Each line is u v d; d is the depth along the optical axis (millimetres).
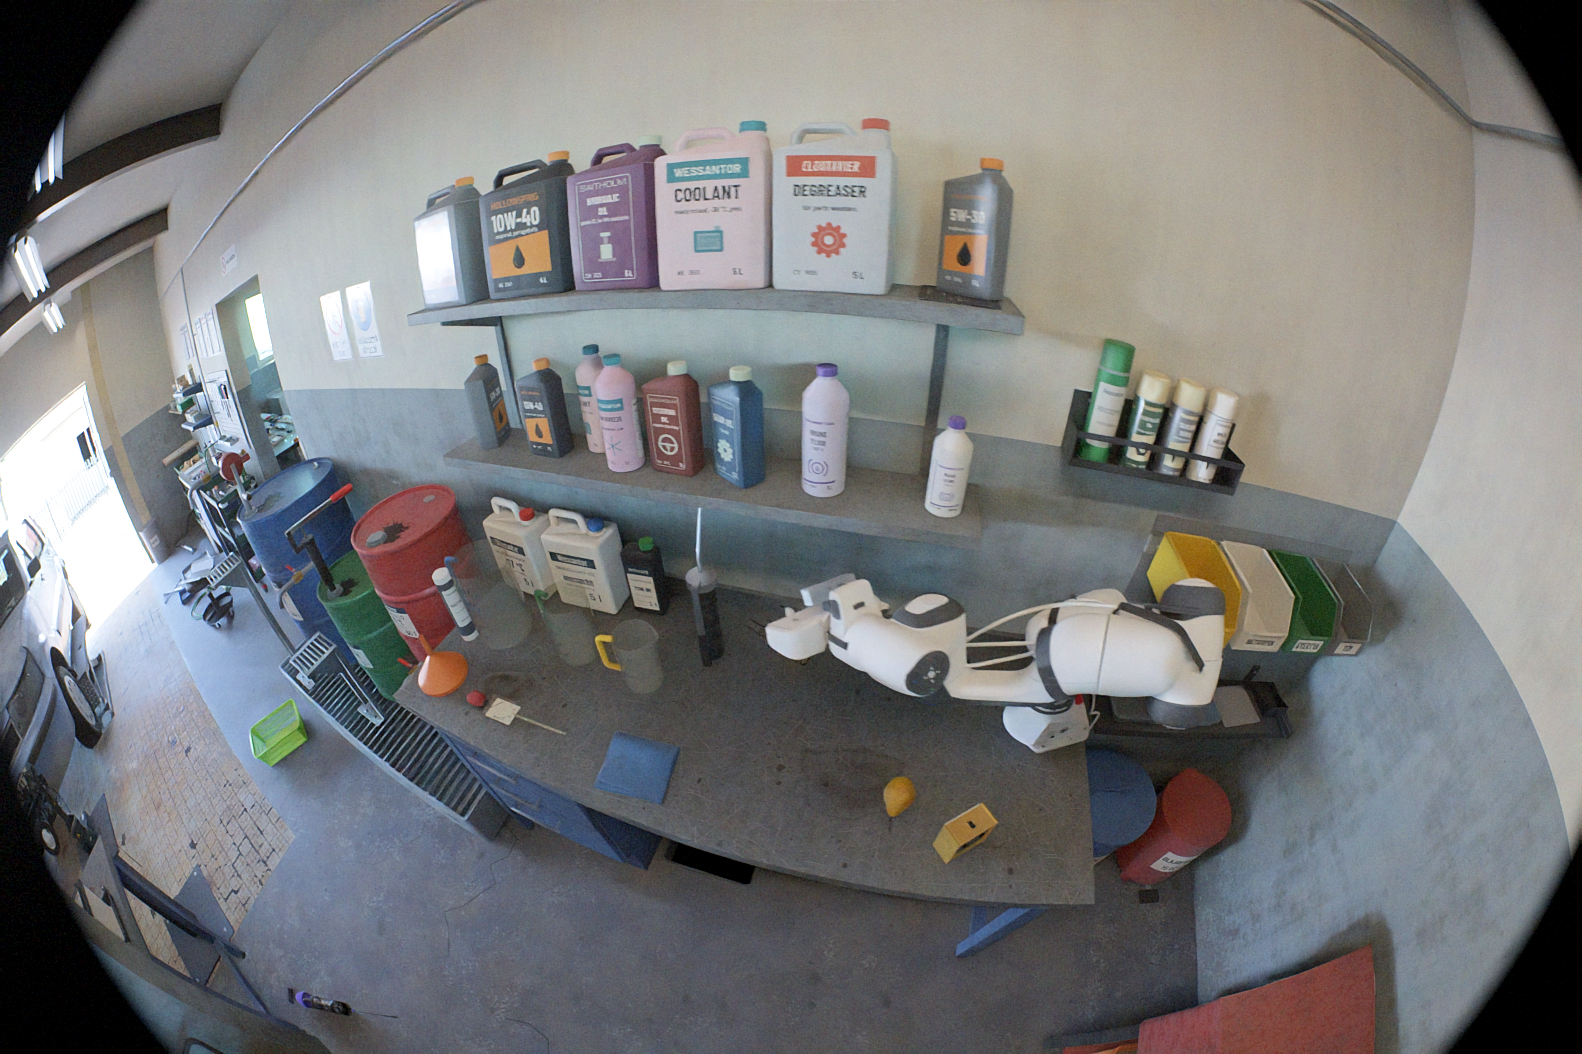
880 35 652
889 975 1188
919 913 1379
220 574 1211
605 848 1279
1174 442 840
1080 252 780
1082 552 1099
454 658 1147
